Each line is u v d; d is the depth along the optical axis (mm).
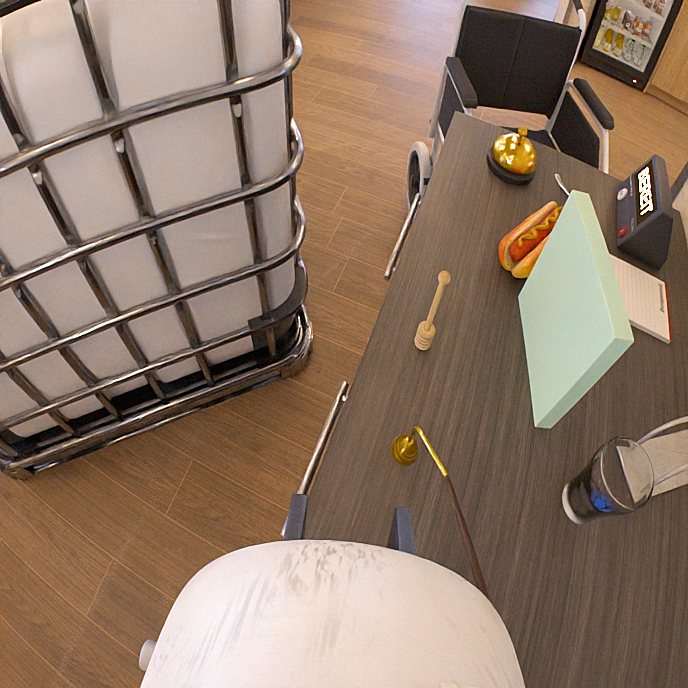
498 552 383
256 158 818
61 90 541
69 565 1098
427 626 60
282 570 67
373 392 461
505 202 631
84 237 752
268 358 1362
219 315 1111
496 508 405
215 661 53
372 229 1843
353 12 3087
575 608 356
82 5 456
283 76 690
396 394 461
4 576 1043
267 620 58
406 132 2234
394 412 451
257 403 1416
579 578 371
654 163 588
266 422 1386
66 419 1156
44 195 625
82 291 842
